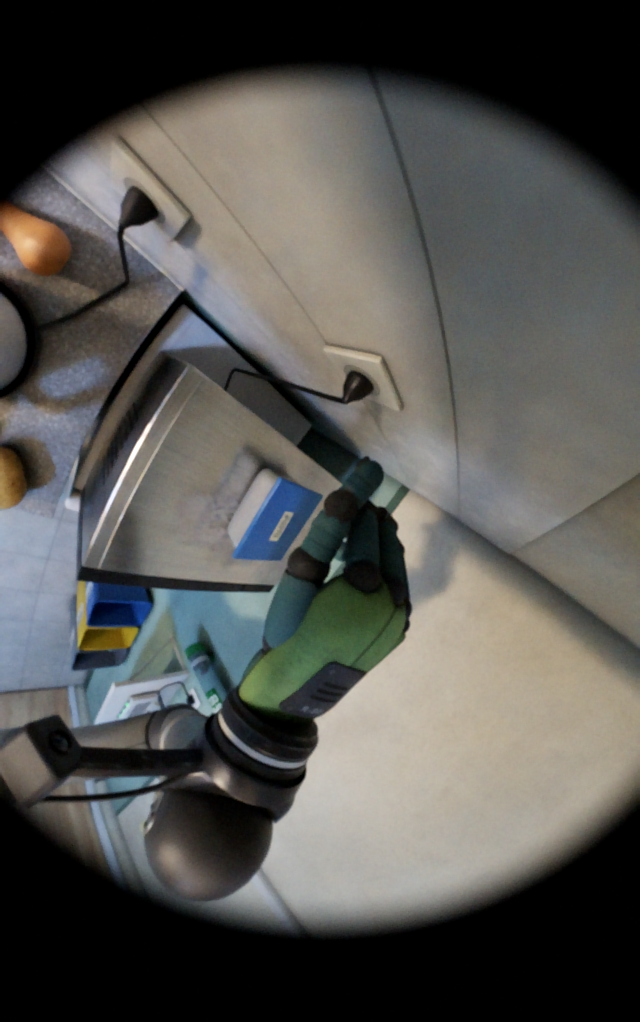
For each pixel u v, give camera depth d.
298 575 0.116
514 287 0.080
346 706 0.598
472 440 0.233
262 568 0.563
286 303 0.220
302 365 0.369
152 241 0.216
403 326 0.157
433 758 0.447
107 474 0.304
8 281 0.164
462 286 0.098
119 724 0.251
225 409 0.312
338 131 0.054
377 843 0.402
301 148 0.067
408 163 0.057
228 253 0.180
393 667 0.580
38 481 0.317
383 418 0.358
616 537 0.167
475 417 0.196
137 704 0.731
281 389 0.665
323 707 0.109
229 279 0.229
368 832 0.425
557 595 0.444
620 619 0.289
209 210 0.132
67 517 1.025
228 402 0.309
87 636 1.052
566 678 0.376
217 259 0.199
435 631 0.562
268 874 0.461
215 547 0.432
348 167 0.068
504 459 0.217
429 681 0.526
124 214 0.127
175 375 0.263
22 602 0.982
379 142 0.053
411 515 0.688
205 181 0.104
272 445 0.398
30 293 0.191
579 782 0.274
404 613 0.120
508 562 0.525
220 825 0.070
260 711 0.103
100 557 0.286
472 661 0.495
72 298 0.231
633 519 0.134
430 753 0.455
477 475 0.296
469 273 0.089
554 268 0.061
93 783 1.007
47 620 1.142
